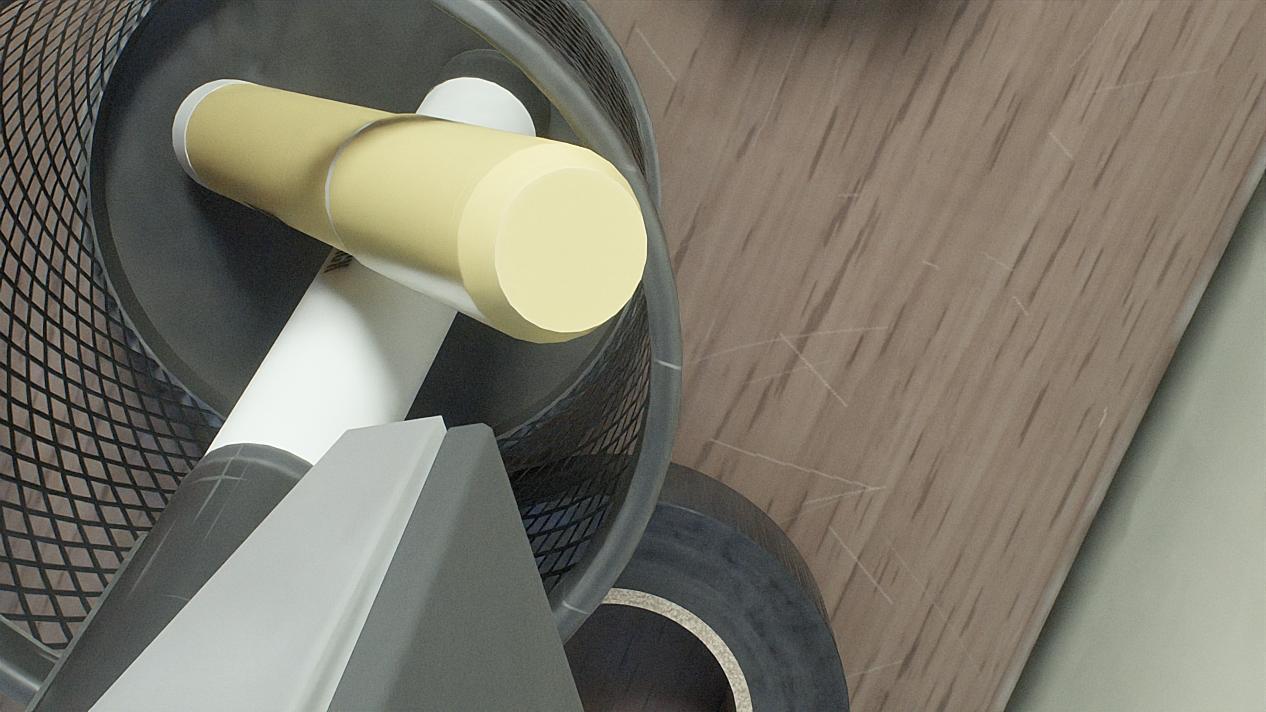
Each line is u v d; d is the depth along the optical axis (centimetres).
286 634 5.9
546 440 26.9
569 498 25.1
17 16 18.1
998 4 25.3
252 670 5.7
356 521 6.5
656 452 16.7
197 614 6.1
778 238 26.1
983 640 27.8
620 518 16.9
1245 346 27.5
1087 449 27.0
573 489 25.5
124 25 23.7
